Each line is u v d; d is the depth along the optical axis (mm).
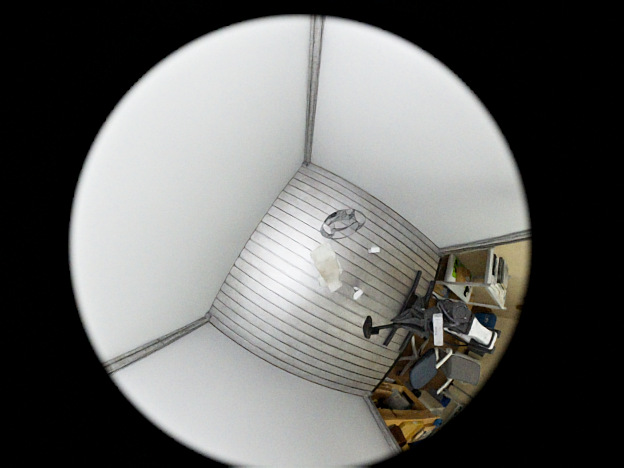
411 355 1213
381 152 435
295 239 660
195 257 352
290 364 564
